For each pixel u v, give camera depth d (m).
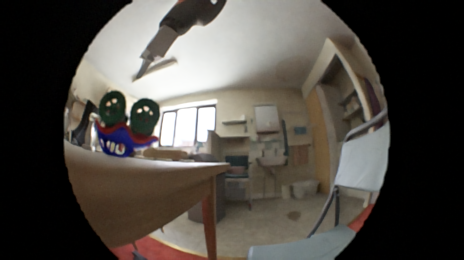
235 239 0.768
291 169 2.033
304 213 1.018
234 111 2.500
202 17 0.210
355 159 0.173
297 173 1.989
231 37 1.262
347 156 0.220
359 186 0.116
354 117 1.188
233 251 0.586
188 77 2.122
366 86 0.473
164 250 0.473
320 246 0.119
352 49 0.559
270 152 2.181
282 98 2.379
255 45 1.384
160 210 0.143
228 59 1.711
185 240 0.694
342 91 1.429
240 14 0.867
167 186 0.087
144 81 1.980
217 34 1.204
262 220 1.108
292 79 2.079
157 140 0.186
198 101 2.718
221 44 1.392
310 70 1.679
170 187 0.091
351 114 1.135
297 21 0.768
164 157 0.416
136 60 1.346
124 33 0.667
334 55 0.838
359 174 0.135
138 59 1.343
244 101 2.513
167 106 2.875
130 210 0.087
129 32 0.712
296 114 2.247
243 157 2.144
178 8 0.156
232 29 1.120
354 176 0.155
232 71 2.017
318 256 0.079
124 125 0.135
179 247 0.569
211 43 1.364
